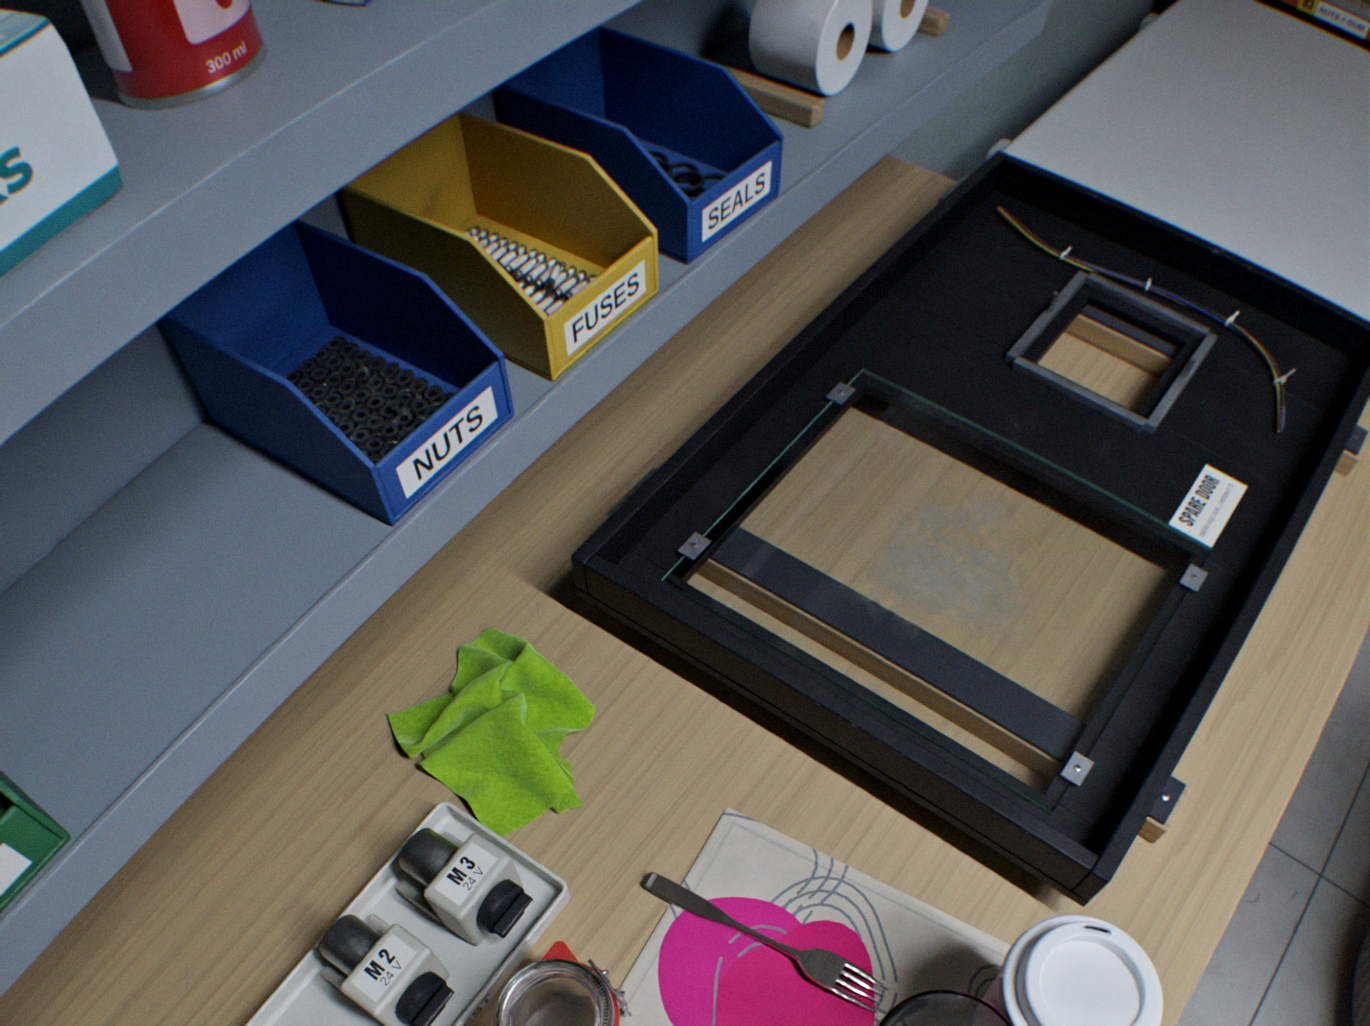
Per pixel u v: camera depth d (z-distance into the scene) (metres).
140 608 0.497
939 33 0.714
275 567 0.504
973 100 1.169
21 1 0.332
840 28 0.628
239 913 0.686
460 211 0.603
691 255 0.590
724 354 0.897
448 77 0.357
